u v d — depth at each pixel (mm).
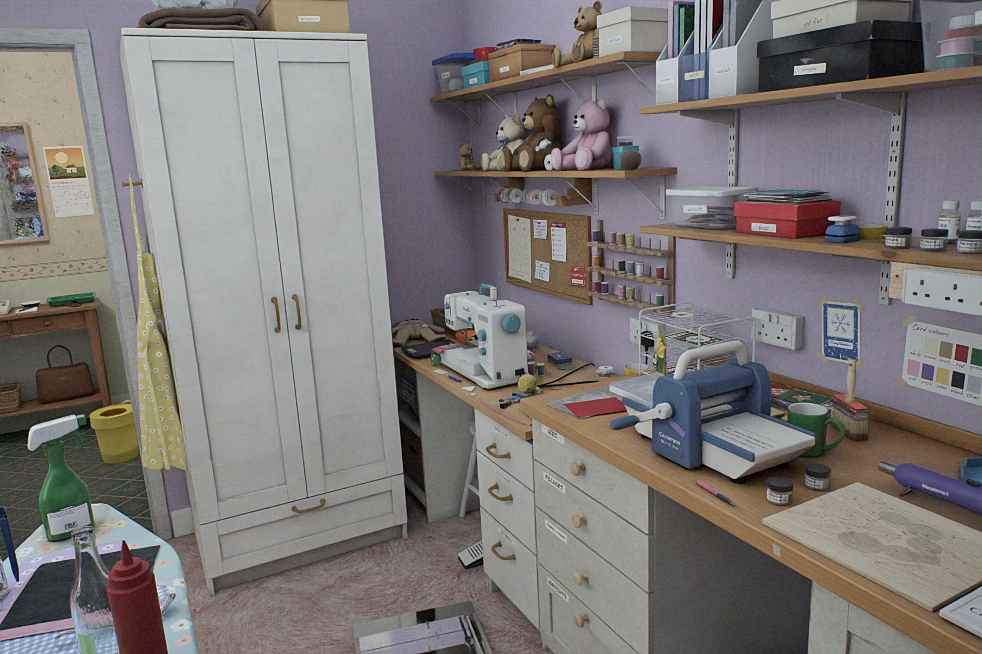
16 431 4508
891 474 1363
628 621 1721
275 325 2573
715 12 1725
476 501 3201
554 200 2643
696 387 1471
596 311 2682
